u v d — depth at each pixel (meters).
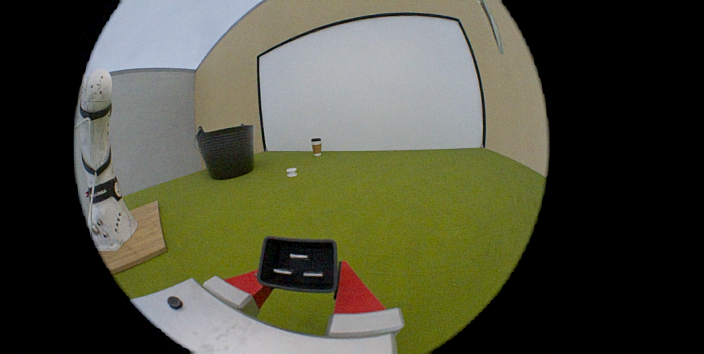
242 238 0.204
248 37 1.256
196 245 0.156
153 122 1.508
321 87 0.911
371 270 0.123
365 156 0.715
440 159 0.456
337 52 0.807
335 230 0.224
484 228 0.070
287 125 1.097
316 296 0.097
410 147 0.710
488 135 0.399
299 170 0.609
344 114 0.875
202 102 2.098
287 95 1.049
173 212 0.238
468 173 0.260
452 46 0.406
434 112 0.598
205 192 0.399
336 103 0.886
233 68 1.454
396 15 0.536
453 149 0.543
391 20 0.572
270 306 0.079
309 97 0.967
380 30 0.633
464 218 0.126
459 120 0.510
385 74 0.701
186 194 0.366
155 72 1.325
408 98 0.666
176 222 0.202
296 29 0.966
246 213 0.292
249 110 1.392
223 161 0.514
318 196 0.364
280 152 1.110
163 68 1.485
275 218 0.275
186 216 0.238
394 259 0.128
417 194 0.273
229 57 1.481
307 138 1.033
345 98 0.852
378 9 0.620
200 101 2.158
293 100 1.032
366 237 0.190
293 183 0.470
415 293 0.061
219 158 0.504
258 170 0.657
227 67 1.524
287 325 0.054
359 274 0.122
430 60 0.532
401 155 0.632
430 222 0.169
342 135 0.907
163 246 0.104
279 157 0.922
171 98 1.846
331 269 0.050
